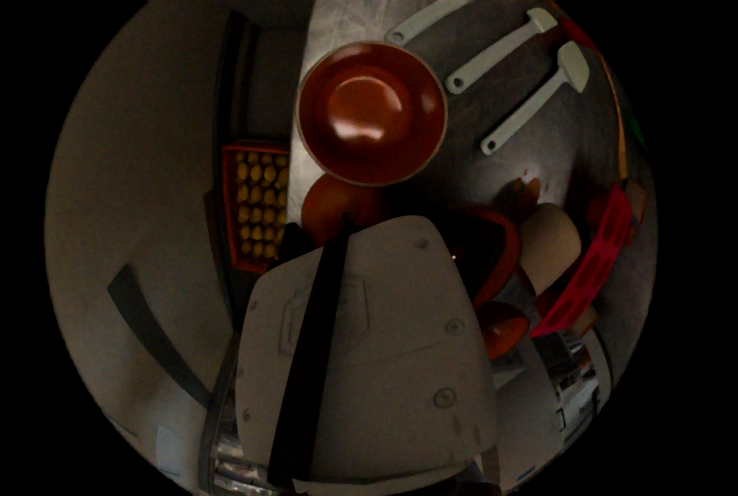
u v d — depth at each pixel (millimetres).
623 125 119
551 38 102
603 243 190
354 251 95
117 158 281
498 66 143
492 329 292
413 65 101
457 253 226
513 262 176
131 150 323
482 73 144
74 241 167
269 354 74
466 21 122
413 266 77
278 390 61
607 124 139
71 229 156
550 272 166
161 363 447
